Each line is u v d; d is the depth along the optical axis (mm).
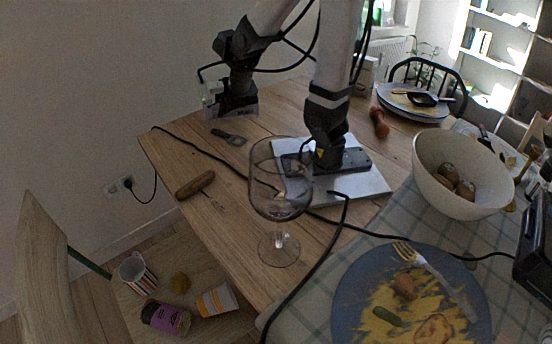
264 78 1256
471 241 384
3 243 682
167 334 531
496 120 1803
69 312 352
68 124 733
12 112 557
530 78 1215
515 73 1276
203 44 942
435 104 714
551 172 362
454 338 255
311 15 1212
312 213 450
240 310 592
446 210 378
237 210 466
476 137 635
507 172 381
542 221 283
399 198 476
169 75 922
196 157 587
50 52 568
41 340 213
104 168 923
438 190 367
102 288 1019
